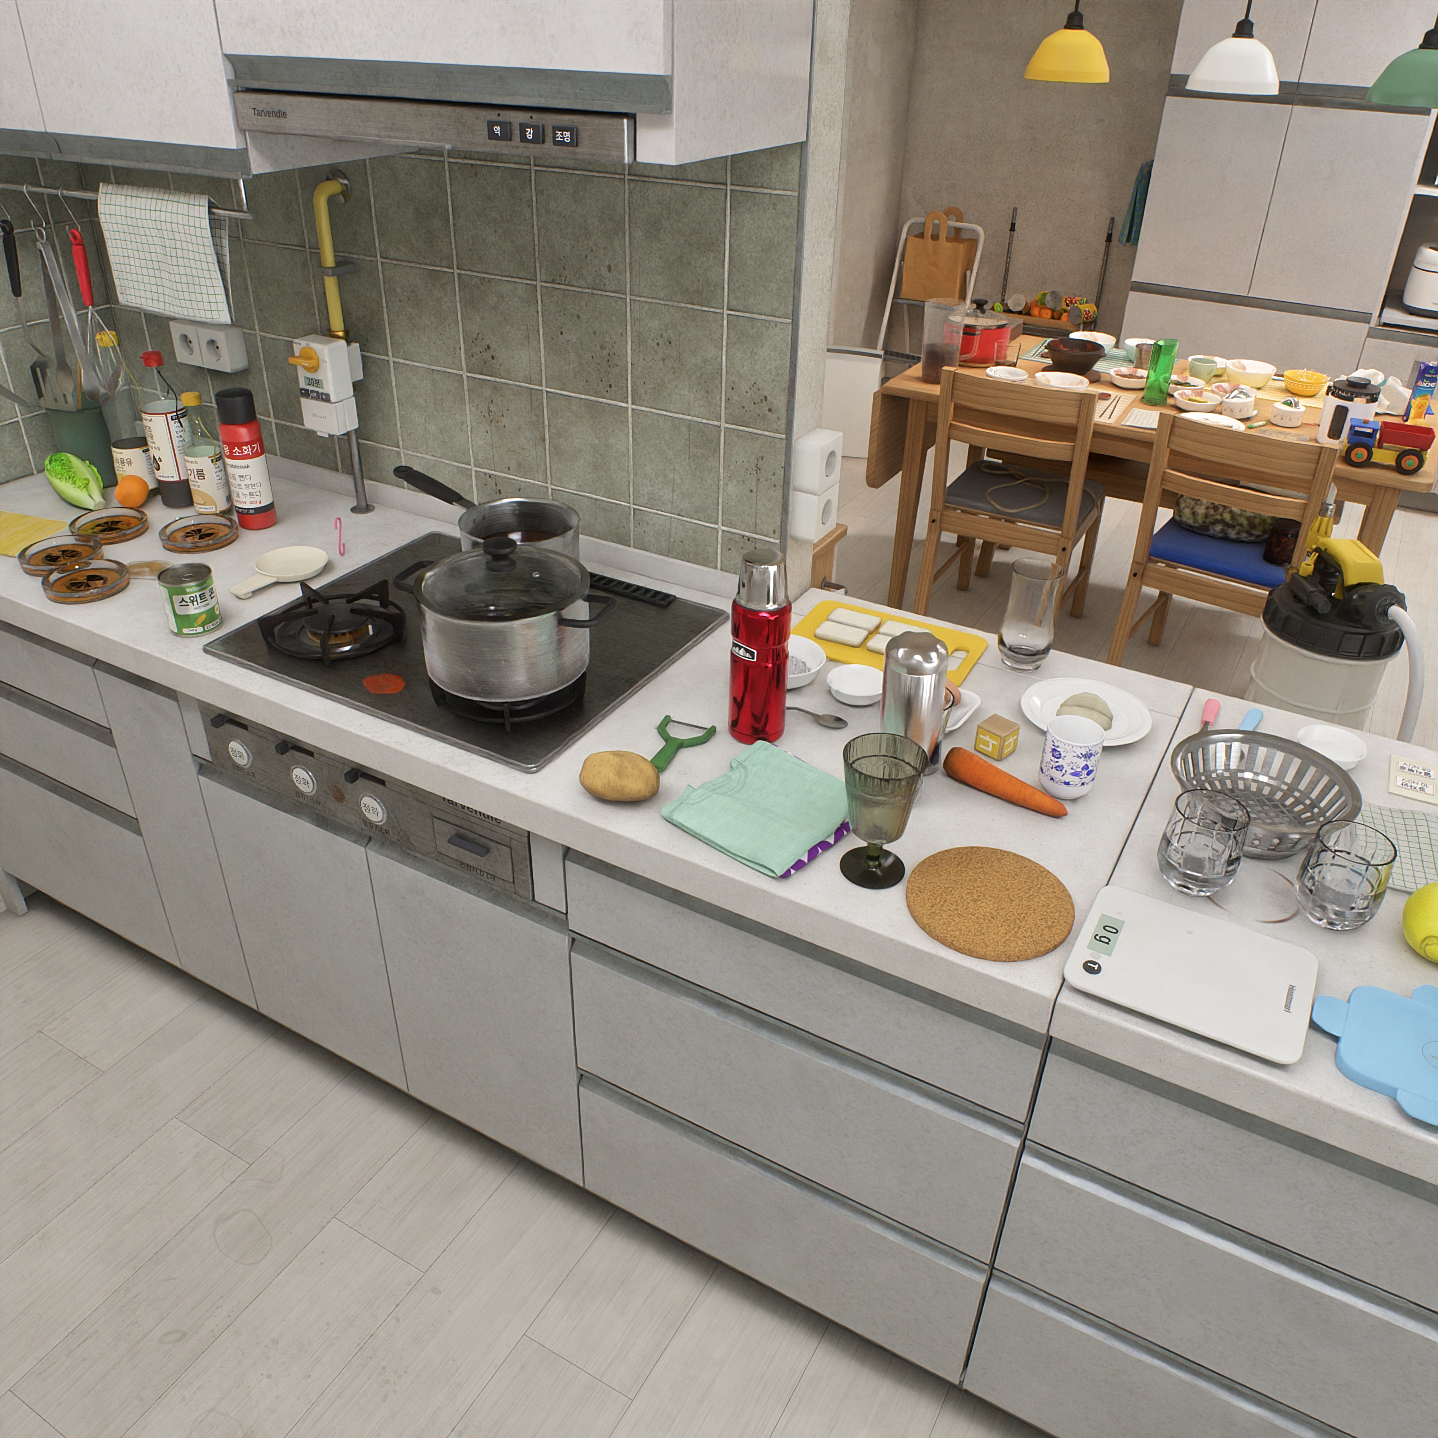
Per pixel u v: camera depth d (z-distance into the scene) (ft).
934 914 3.979
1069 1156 4.083
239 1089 6.819
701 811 4.390
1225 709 5.227
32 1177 6.269
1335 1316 3.798
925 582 11.332
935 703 4.261
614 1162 5.574
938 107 17.338
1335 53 13.158
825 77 4.796
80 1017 7.256
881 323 18.965
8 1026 7.175
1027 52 16.411
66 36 5.115
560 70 4.027
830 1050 4.499
